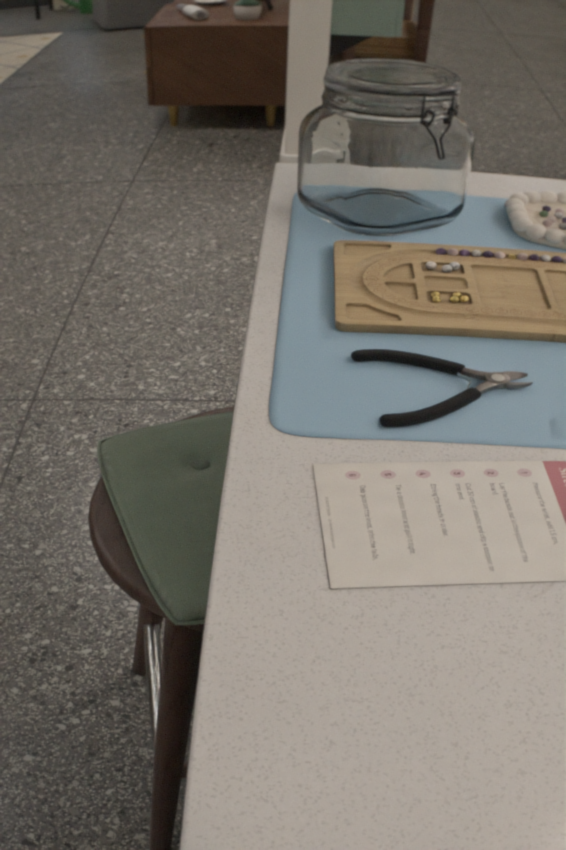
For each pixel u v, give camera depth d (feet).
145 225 7.755
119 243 7.546
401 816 1.409
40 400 6.213
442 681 1.559
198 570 2.590
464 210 2.551
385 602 1.655
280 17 8.158
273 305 2.198
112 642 5.025
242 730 1.495
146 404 6.193
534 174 8.733
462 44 12.167
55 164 8.678
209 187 8.263
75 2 13.340
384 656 1.587
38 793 4.467
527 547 1.736
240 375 2.028
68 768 4.559
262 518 1.767
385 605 1.651
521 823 1.403
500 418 1.955
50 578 5.278
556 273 2.301
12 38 12.398
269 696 1.534
